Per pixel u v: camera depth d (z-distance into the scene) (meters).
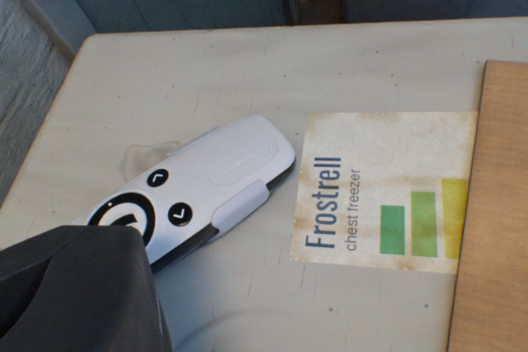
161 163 0.217
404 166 0.208
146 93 0.272
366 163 0.213
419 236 0.190
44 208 0.245
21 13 0.386
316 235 0.201
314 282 0.191
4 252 0.132
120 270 0.117
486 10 1.350
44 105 0.420
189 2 0.709
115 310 0.100
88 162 0.255
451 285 0.178
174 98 0.264
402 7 1.246
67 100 0.285
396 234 0.193
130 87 0.278
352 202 0.205
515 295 0.167
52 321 0.098
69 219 0.237
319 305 0.186
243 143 0.210
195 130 0.248
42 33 0.411
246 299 0.194
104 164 0.251
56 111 0.282
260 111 0.244
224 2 0.858
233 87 0.258
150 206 0.201
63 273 0.117
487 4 1.361
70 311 0.101
